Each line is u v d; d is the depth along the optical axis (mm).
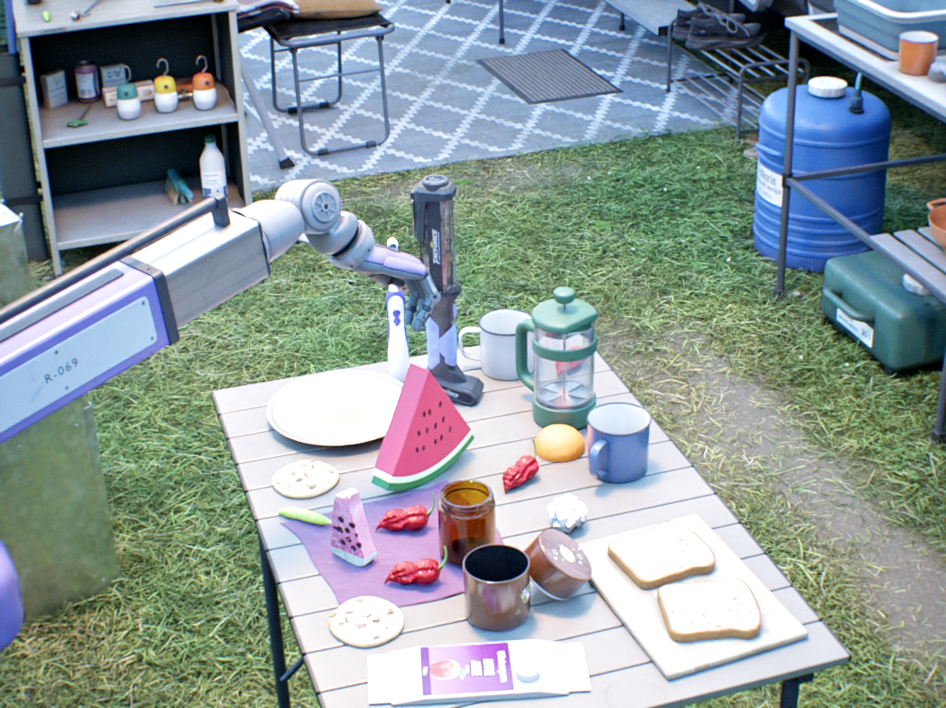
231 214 1875
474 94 5805
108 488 3444
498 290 4300
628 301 4203
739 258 4398
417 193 2208
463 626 1869
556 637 1846
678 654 1793
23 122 4373
